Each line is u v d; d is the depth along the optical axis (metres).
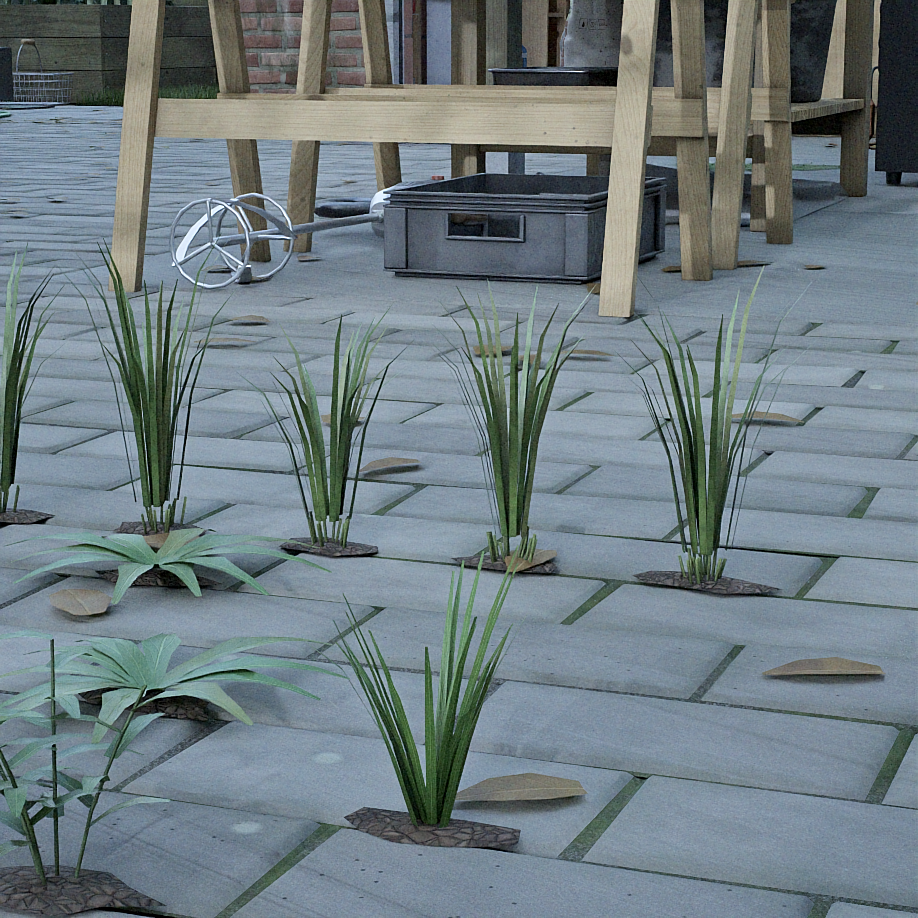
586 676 1.127
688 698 1.102
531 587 1.316
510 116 2.610
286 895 0.842
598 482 1.612
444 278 2.915
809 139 6.578
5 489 1.478
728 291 2.775
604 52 4.162
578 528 1.466
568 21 4.182
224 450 1.737
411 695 1.103
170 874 0.864
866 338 2.379
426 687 0.861
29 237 3.507
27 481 1.624
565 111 2.585
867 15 4.248
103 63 9.633
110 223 3.752
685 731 1.042
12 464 1.495
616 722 1.055
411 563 1.374
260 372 2.130
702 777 0.985
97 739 0.995
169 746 1.026
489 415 1.317
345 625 1.235
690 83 2.780
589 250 2.826
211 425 1.843
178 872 0.866
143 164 2.763
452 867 0.870
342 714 1.073
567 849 0.905
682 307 2.615
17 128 7.326
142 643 1.120
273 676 1.135
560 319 2.515
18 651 1.180
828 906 0.843
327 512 1.407
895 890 0.850
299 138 2.709
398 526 1.471
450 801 0.895
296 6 7.665
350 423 1.406
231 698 1.098
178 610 1.262
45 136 6.753
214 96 9.255
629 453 1.721
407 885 0.852
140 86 2.769
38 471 1.659
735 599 1.288
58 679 1.062
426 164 5.397
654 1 2.531
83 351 2.266
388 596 1.294
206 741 1.025
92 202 4.199
